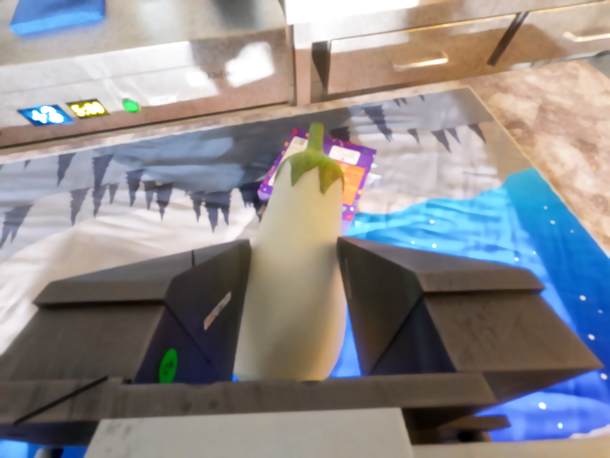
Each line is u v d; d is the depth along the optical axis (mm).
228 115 530
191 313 58
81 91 437
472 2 538
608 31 664
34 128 478
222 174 379
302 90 640
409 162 379
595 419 233
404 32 565
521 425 232
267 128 421
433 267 54
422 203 345
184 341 55
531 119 413
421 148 391
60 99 442
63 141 509
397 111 431
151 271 56
